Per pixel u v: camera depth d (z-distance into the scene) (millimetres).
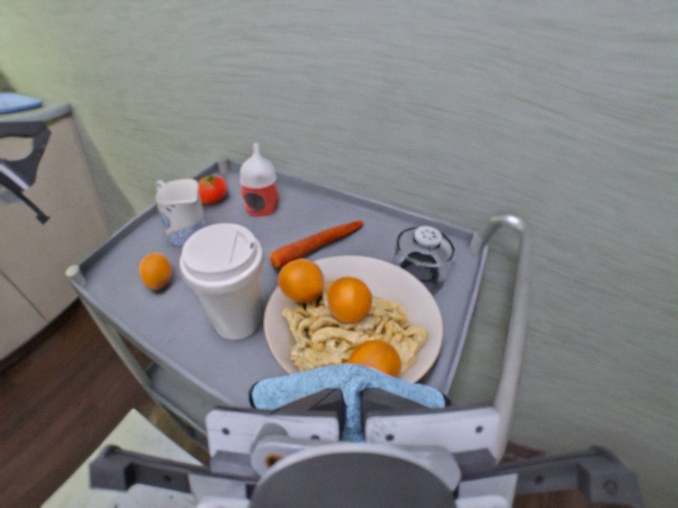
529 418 840
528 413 829
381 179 631
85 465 527
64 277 1200
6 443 921
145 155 928
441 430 97
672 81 327
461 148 525
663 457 689
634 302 505
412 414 103
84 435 953
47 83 976
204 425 625
